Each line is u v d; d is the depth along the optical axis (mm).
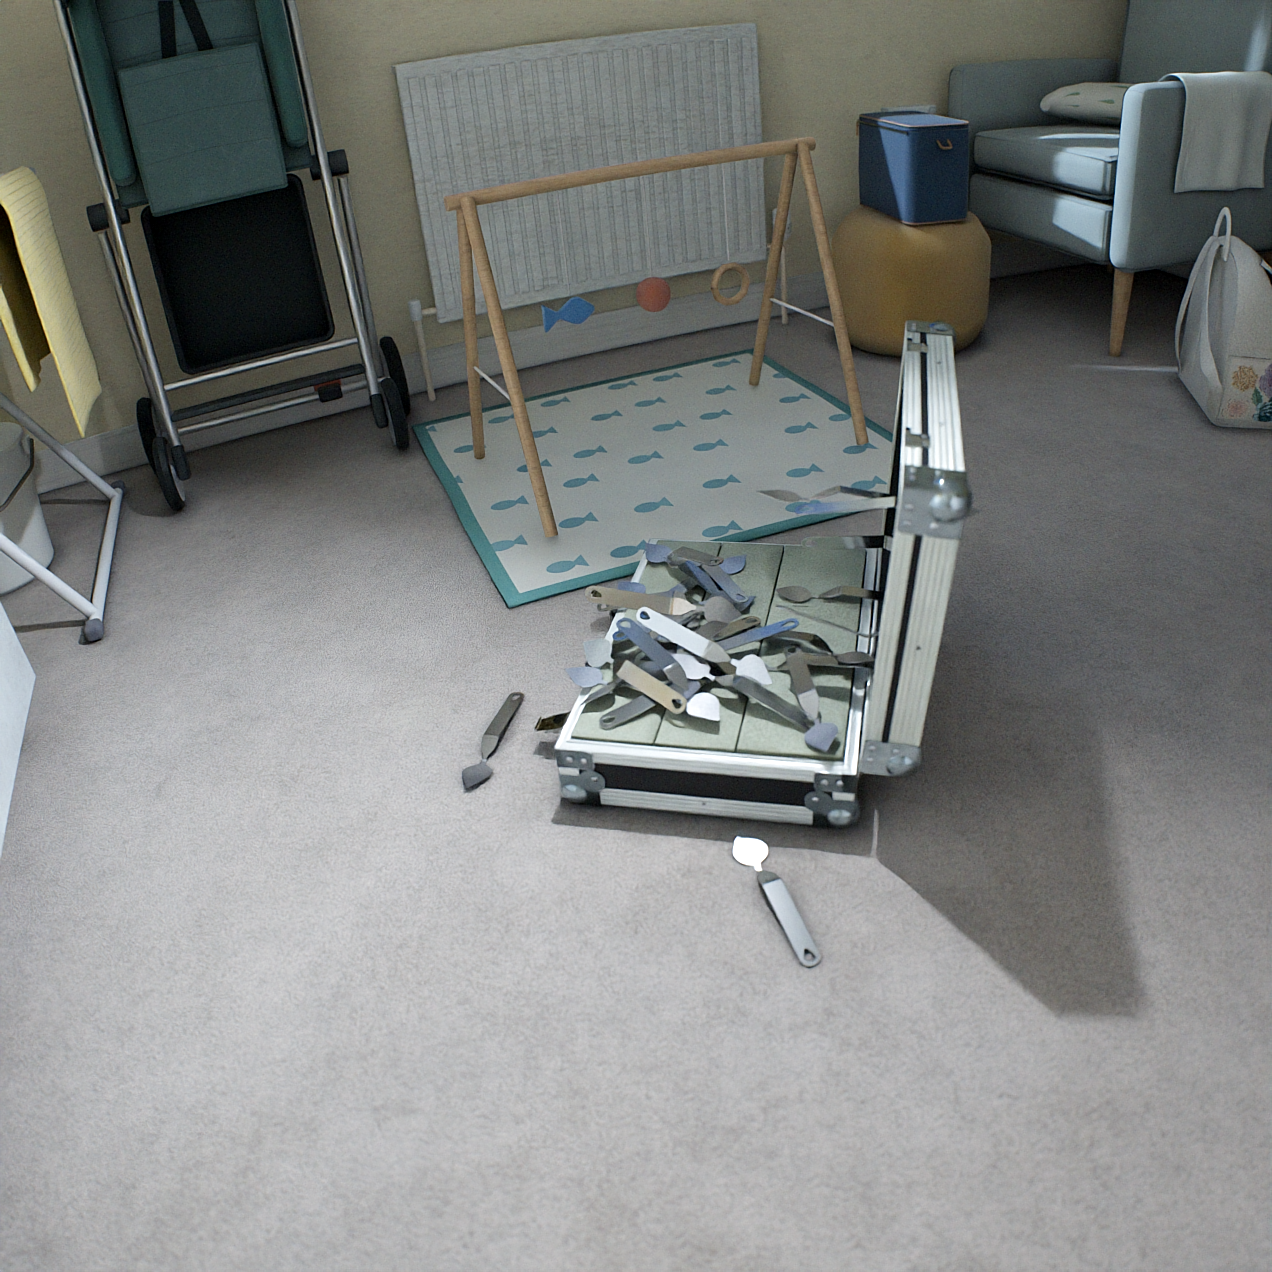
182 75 1574
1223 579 1374
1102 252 2034
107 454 2068
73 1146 794
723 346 2352
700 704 1072
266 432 2181
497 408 2127
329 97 1888
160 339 2003
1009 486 1657
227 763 1231
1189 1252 650
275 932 997
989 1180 721
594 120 2029
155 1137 802
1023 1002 853
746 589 1285
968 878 981
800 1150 763
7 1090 843
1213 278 1783
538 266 2152
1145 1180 701
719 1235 710
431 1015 902
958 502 805
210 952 978
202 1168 777
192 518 1847
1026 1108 768
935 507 812
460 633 1430
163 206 1642
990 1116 767
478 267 1481
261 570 1644
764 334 1979
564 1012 896
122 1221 736
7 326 1342
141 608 1580
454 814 1125
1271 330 1669
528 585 1510
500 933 979
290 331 1951
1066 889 953
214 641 1474
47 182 1760
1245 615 1297
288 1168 776
